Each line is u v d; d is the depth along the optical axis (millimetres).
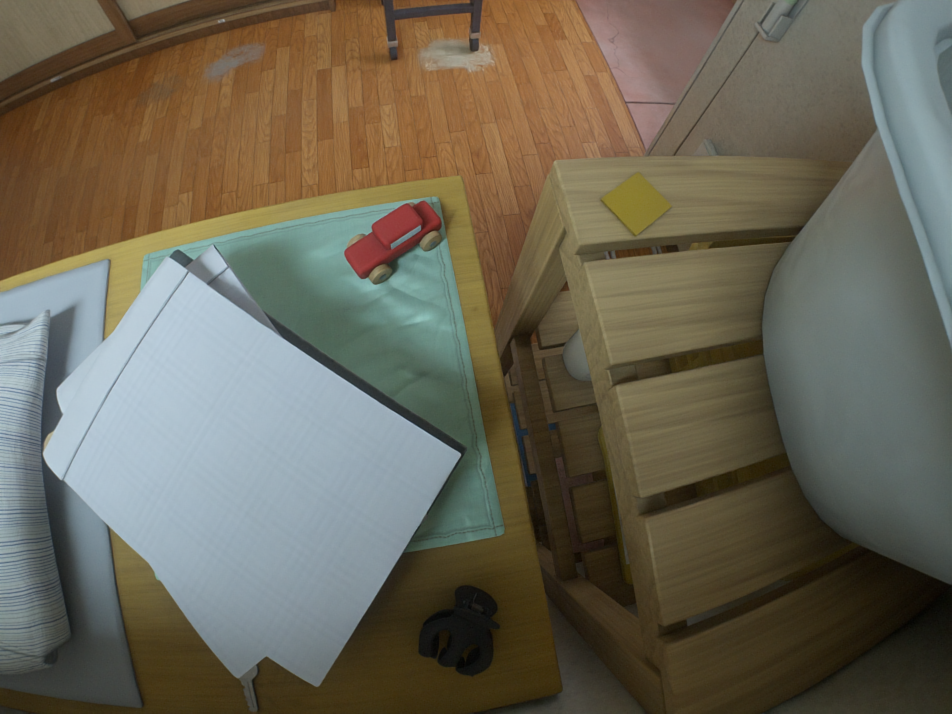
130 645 247
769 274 249
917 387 108
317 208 344
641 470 213
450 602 281
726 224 255
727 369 231
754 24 701
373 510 216
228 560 202
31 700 217
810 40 621
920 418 108
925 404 105
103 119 1319
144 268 319
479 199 1323
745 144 890
